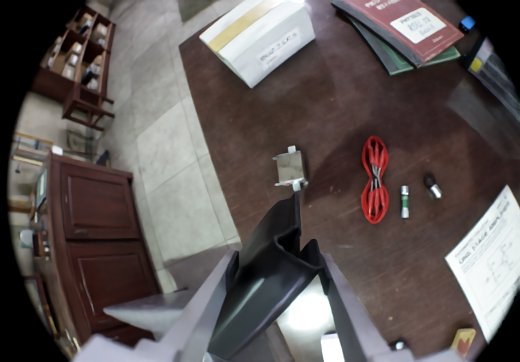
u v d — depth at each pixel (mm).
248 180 469
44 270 943
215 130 512
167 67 1917
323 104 436
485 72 281
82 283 977
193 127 1671
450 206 333
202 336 72
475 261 296
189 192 1605
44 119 1591
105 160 2007
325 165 422
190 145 1656
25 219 1150
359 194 395
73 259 992
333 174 415
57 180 1076
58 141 1767
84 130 2211
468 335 259
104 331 950
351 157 407
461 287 300
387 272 360
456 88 341
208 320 82
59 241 950
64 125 1894
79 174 1274
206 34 430
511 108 274
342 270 388
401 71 385
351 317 74
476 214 310
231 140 494
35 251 923
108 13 3204
